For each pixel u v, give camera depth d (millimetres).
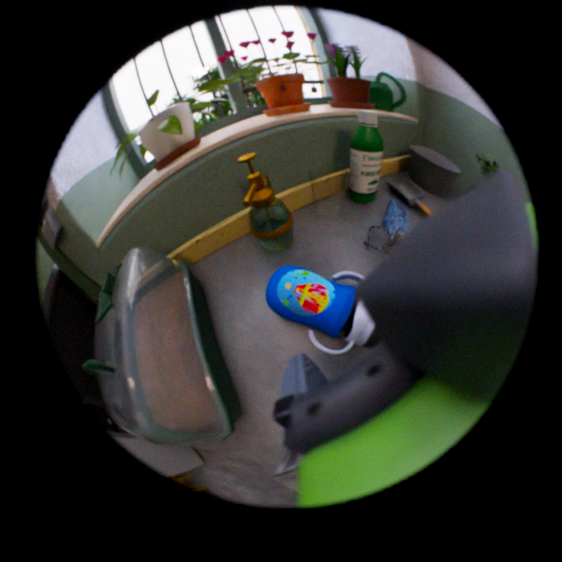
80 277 137
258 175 183
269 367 177
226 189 261
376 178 256
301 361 71
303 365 67
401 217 243
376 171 242
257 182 188
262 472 279
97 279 193
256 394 156
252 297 242
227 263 292
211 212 280
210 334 199
